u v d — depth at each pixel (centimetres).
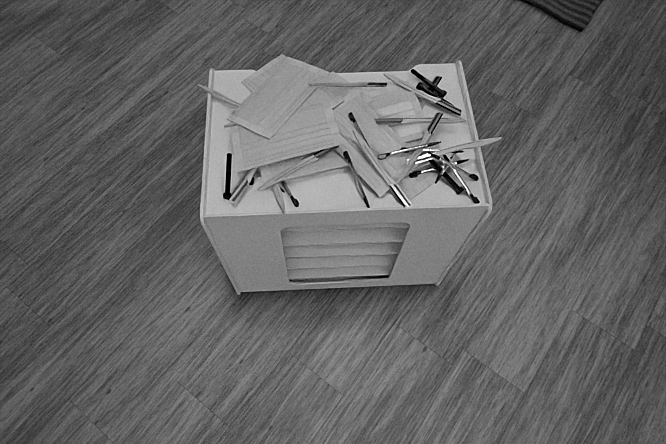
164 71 140.8
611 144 131.2
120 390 103.3
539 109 136.1
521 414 101.9
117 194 123.4
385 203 78.4
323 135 79.0
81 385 103.6
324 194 79.1
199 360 106.1
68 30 147.3
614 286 114.1
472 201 78.7
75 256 116.1
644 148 130.8
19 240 117.8
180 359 106.1
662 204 123.5
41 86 138.0
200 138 130.9
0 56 142.7
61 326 109.0
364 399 102.9
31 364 105.4
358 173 78.9
